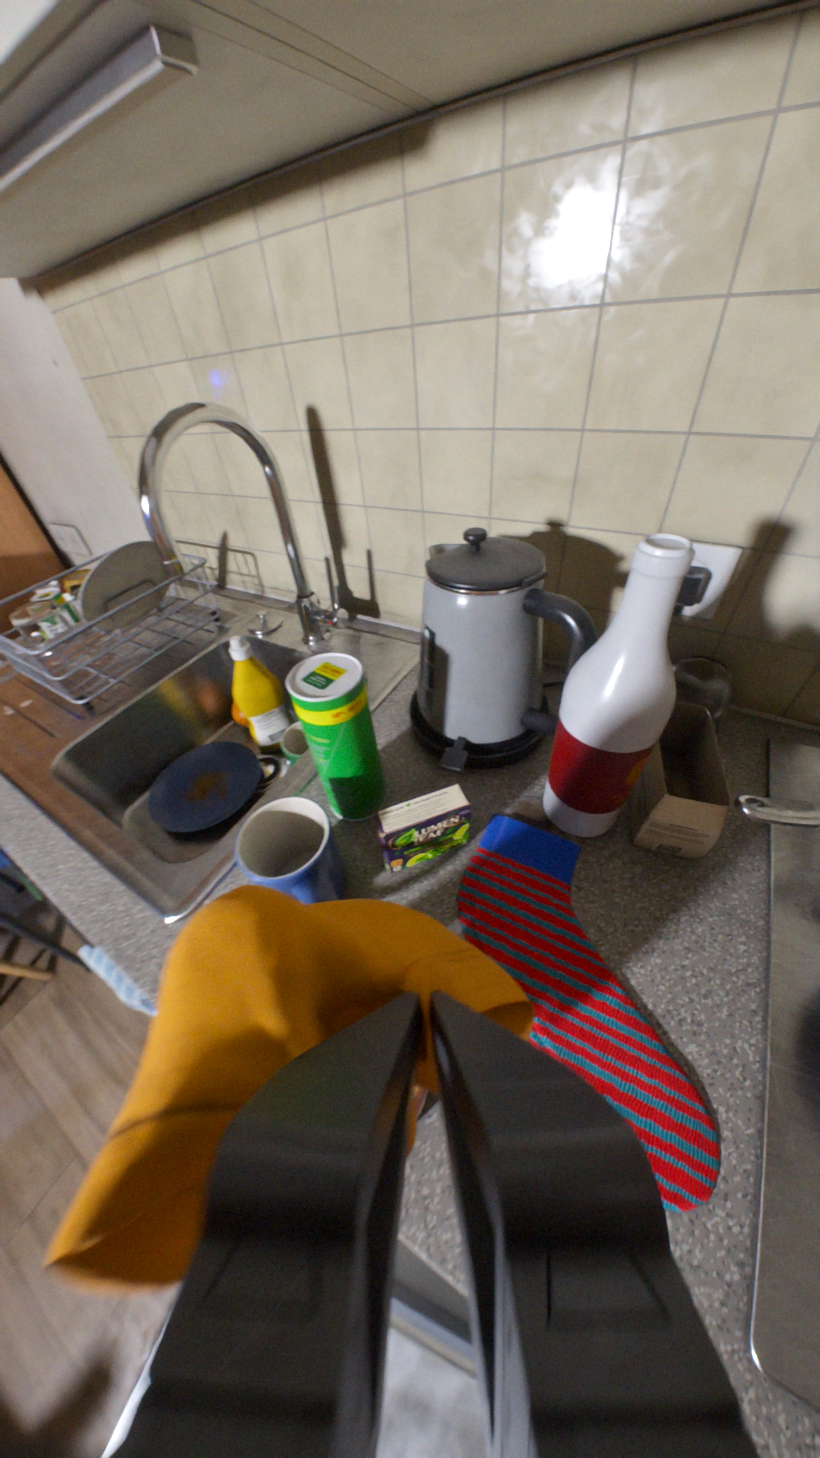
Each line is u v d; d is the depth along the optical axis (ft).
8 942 4.285
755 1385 0.610
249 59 0.792
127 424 2.547
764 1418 0.585
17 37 0.633
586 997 1.042
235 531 2.667
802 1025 0.946
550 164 1.046
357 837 1.463
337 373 1.707
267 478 1.832
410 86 0.965
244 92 0.904
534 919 1.193
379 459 1.859
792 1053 0.911
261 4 0.653
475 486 1.719
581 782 1.194
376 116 1.094
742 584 1.446
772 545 1.332
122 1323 2.397
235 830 1.520
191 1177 0.268
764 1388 0.606
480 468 1.663
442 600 1.307
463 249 1.255
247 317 1.740
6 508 3.817
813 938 1.075
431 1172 0.851
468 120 1.062
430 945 0.462
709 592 1.491
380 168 1.219
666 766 1.519
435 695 1.547
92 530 3.707
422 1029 0.386
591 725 1.047
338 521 2.197
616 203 1.035
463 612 1.282
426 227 1.263
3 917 3.184
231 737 2.620
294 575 2.151
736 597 1.481
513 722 1.538
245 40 0.735
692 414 1.234
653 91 0.882
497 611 1.260
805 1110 0.839
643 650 0.927
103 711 2.152
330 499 2.134
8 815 1.678
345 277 1.465
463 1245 0.229
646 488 1.419
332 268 1.466
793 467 1.188
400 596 2.306
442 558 1.346
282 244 1.492
